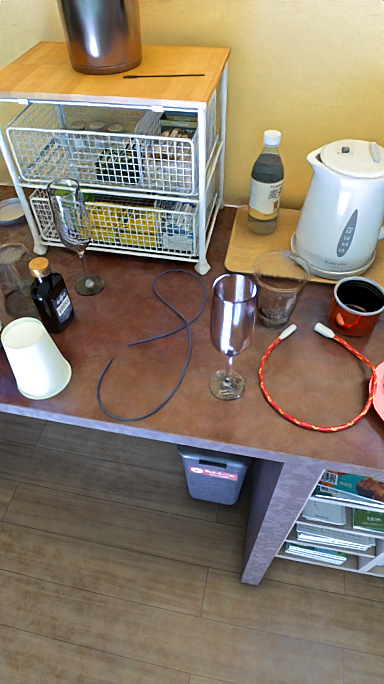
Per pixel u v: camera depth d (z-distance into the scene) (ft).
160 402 2.211
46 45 2.570
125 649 4.208
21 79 2.220
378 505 3.155
